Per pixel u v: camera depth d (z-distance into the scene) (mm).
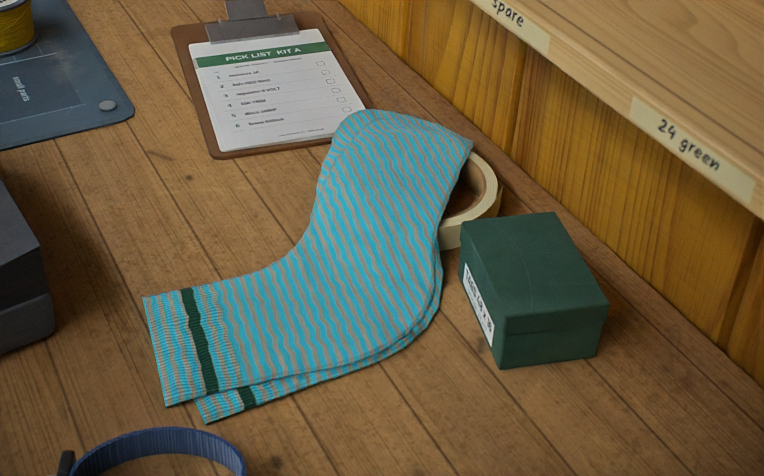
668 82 403
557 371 538
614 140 601
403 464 486
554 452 495
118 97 741
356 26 849
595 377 536
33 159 678
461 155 661
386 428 503
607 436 505
